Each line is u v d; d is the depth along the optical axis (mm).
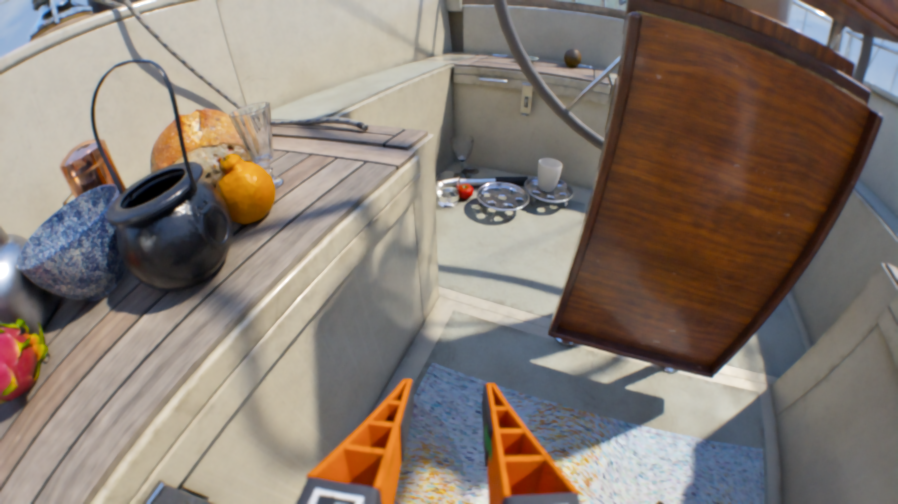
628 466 470
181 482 207
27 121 256
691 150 320
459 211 1096
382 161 451
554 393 602
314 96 813
